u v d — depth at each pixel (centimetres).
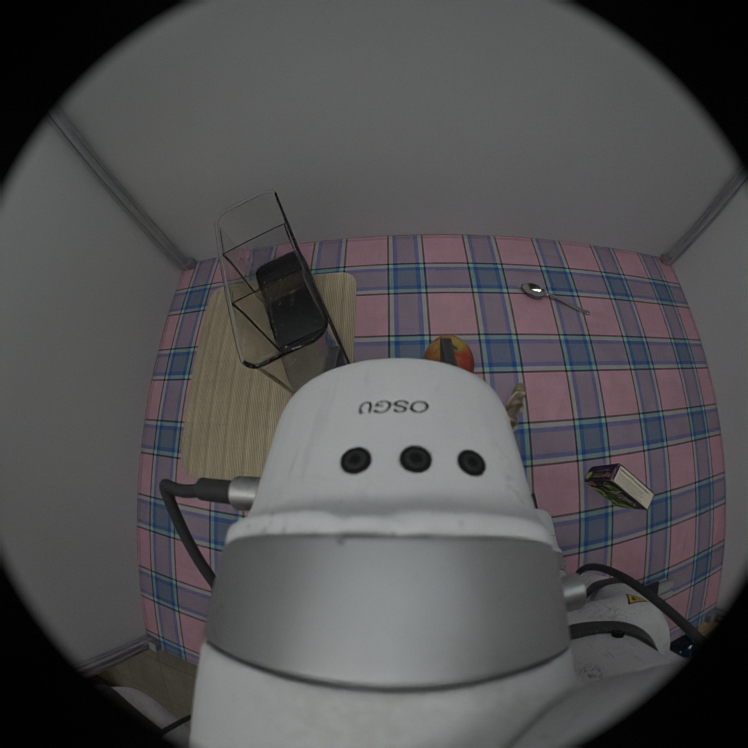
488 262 49.9
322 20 17.3
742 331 28.9
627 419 38.8
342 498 5.3
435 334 46.4
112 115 21.3
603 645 9.2
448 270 50.0
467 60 21.8
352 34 19.3
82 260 30.6
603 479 32.1
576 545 34.1
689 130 19.1
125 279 40.8
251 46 19.1
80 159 24.2
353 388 7.6
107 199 32.8
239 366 47.6
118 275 39.0
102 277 35.4
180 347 50.6
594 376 41.7
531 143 31.8
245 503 7.8
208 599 35.8
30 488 20.8
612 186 35.1
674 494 33.4
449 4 15.0
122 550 35.2
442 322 46.9
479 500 5.2
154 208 40.8
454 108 28.6
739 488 27.3
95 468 33.6
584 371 42.1
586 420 39.7
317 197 44.3
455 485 5.4
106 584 29.2
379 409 6.9
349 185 42.1
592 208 40.8
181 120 26.5
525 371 43.2
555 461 38.5
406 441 6.2
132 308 43.4
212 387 46.9
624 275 47.0
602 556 32.7
